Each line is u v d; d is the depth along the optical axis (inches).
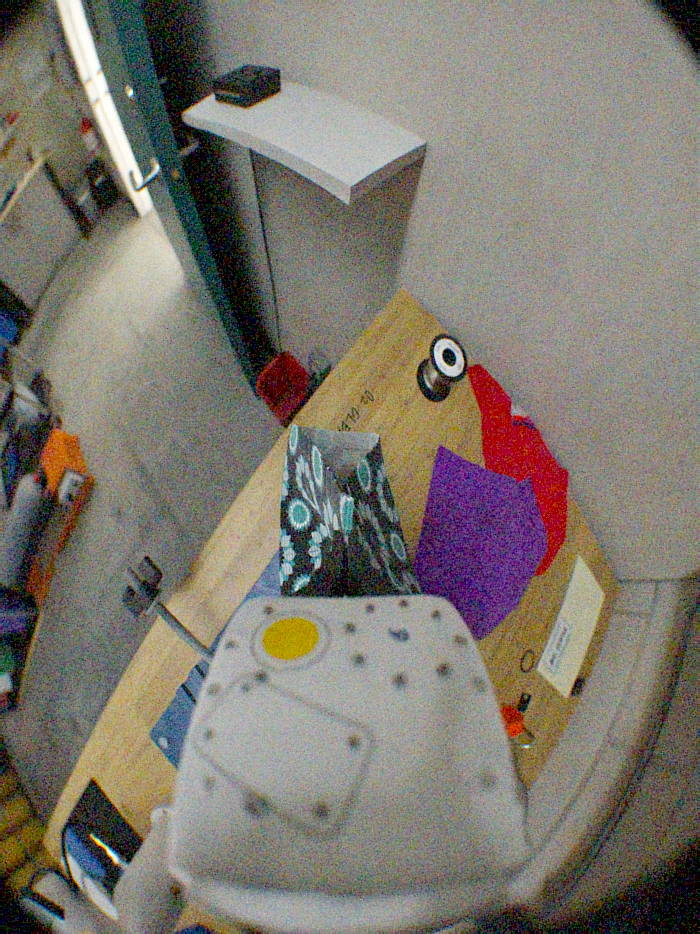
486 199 9.47
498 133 6.83
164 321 54.48
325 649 3.22
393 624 3.68
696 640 4.78
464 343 16.90
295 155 8.43
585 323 9.07
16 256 33.86
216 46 9.32
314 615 3.92
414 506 14.23
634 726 6.66
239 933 6.42
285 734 2.13
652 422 7.75
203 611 12.46
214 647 11.76
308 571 12.69
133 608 9.27
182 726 10.63
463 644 3.27
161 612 9.78
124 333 53.39
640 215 4.06
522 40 3.20
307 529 12.87
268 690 2.62
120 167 43.09
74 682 36.53
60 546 40.83
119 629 41.59
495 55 4.37
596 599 13.61
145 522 46.43
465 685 2.59
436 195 11.26
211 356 53.53
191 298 55.93
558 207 7.02
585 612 13.41
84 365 51.16
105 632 40.89
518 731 10.31
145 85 7.38
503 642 13.13
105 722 10.08
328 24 6.52
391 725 2.20
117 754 9.69
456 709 2.31
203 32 8.27
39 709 31.07
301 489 12.14
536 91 4.40
